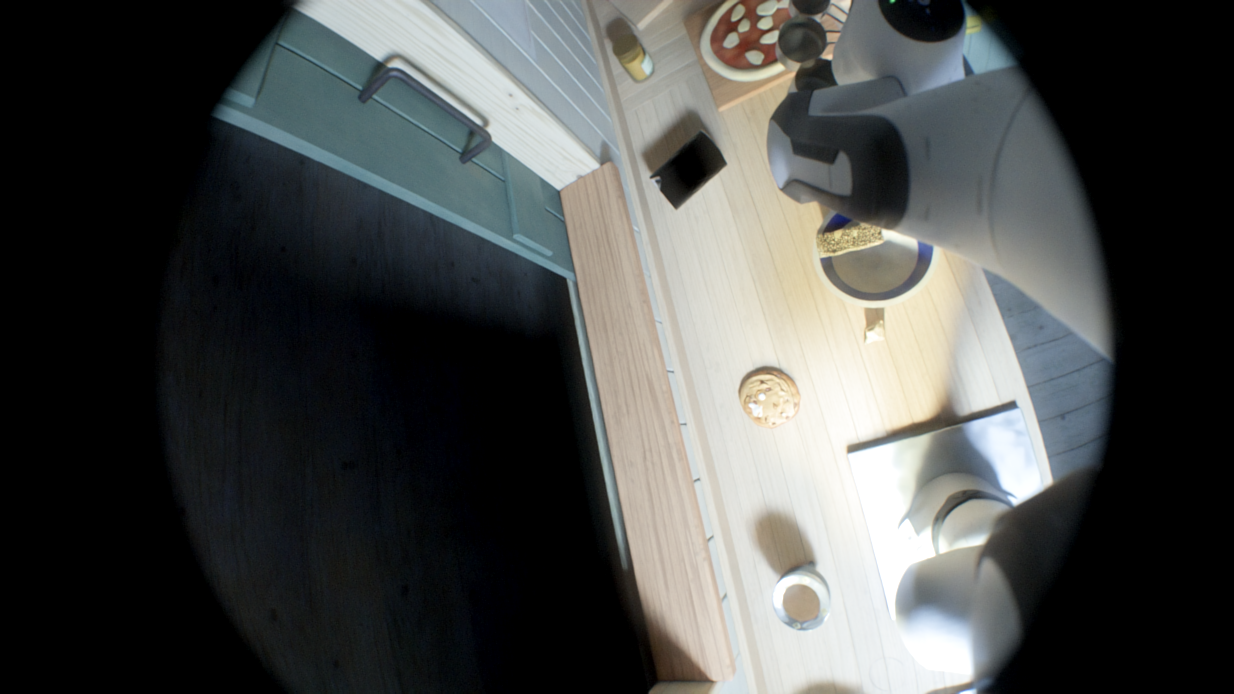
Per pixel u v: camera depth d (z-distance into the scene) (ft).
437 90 1.752
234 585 2.144
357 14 1.316
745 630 2.259
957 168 0.537
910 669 1.976
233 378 2.535
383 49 1.492
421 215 4.549
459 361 4.461
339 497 2.975
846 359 2.351
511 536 4.361
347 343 3.391
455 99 1.823
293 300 3.065
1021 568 0.292
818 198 0.959
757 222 2.684
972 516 1.422
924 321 2.183
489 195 2.058
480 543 3.990
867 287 2.231
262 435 2.626
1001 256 0.500
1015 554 0.308
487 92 1.833
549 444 5.410
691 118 2.996
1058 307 0.411
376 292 3.792
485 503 4.224
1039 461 1.841
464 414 4.311
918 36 0.845
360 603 2.838
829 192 0.878
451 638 3.383
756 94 2.783
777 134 1.147
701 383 2.730
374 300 3.752
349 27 1.354
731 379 2.643
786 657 2.283
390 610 3.027
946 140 0.548
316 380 3.088
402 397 3.719
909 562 2.031
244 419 2.530
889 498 2.120
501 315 5.300
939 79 0.906
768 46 2.706
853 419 2.297
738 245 2.725
